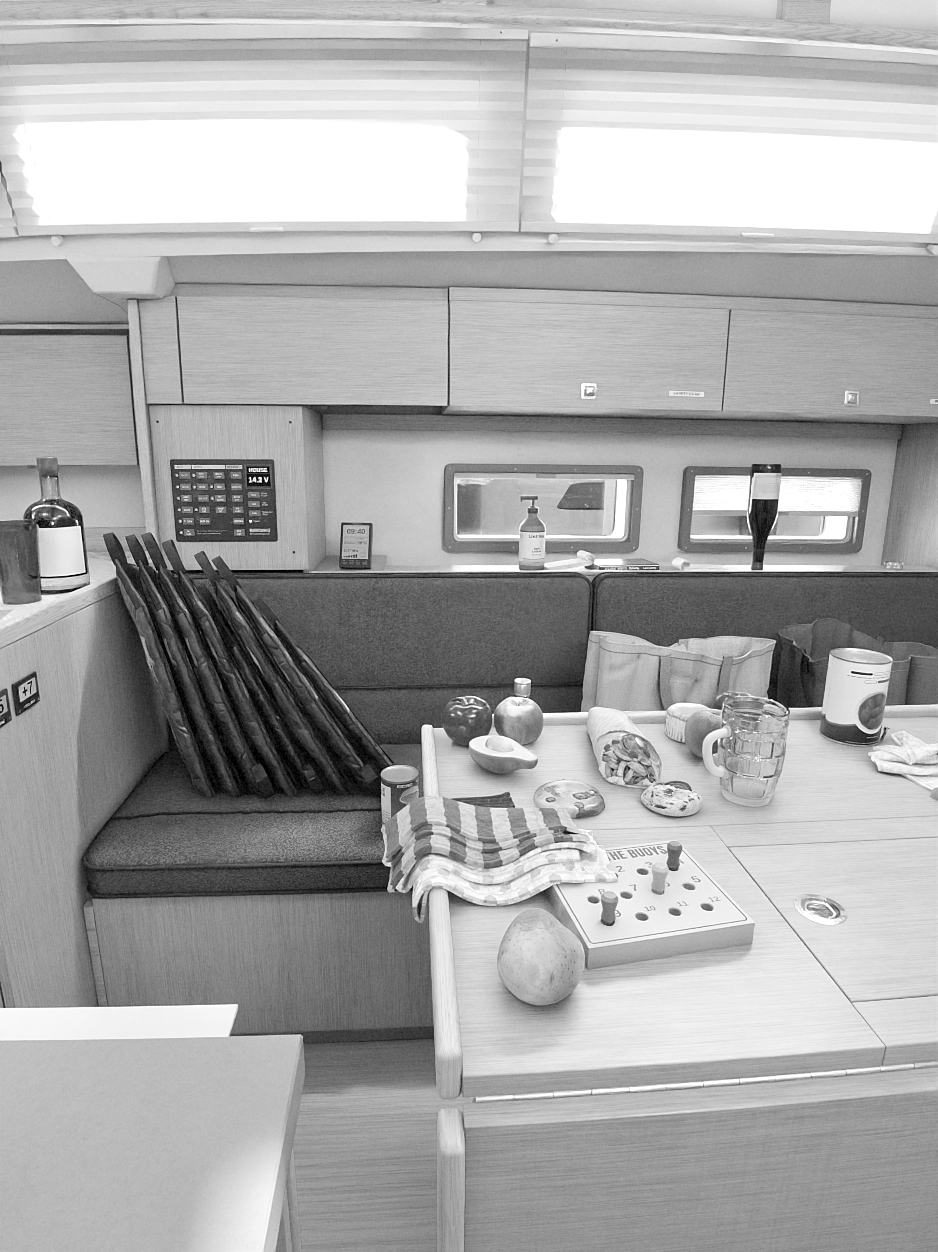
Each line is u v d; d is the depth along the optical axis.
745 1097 0.544
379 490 2.180
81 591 1.356
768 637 1.876
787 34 1.165
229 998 1.399
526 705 1.149
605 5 1.220
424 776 1.013
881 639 1.678
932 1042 0.565
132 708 1.596
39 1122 0.390
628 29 1.162
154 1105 0.404
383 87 1.328
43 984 1.179
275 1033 1.424
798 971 0.648
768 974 0.645
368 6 1.133
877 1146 0.557
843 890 0.771
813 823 0.915
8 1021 0.465
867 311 1.763
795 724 1.260
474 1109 0.534
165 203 1.433
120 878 1.307
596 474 2.187
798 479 2.250
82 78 1.302
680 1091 0.550
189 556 1.792
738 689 1.565
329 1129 1.247
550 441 2.182
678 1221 0.560
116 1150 0.376
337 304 1.661
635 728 1.044
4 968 1.073
